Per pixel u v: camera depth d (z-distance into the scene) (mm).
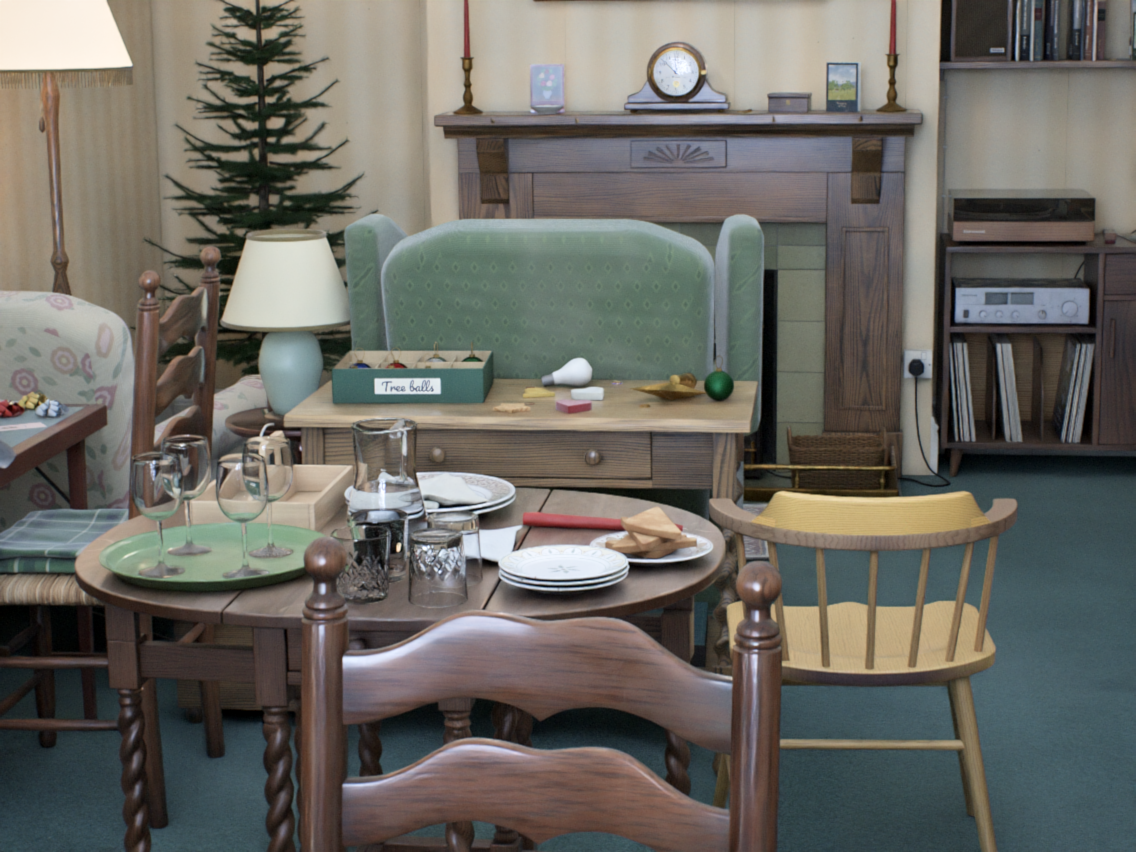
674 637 3241
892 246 6740
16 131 6115
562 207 6855
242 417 5029
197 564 3060
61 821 4062
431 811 1908
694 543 3059
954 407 6842
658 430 4099
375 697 1902
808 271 6832
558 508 3390
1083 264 7094
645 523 3056
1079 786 4182
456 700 2888
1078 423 6804
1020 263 7118
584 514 3349
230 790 4212
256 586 2947
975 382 7180
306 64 7281
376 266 4700
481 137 6722
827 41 6705
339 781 1907
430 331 4593
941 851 3872
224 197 6769
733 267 4596
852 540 3443
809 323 6863
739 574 1799
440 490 3355
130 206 7117
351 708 1903
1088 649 5058
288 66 7289
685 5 6737
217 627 4541
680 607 3255
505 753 1892
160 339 3894
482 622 1885
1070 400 6793
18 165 6133
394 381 4287
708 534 3217
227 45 6738
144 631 3946
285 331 4741
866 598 5509
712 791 4178
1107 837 3927
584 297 4523
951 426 7098
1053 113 7013
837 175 6719
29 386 4694
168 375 3945
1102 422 6766
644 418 4113
